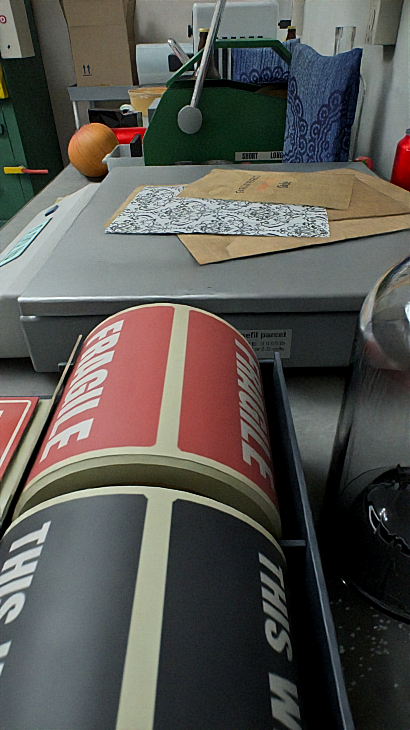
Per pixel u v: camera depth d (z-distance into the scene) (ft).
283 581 0.476
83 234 1.308
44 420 0.622
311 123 2.014
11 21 6.946
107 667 0.325
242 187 1.582
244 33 3.734
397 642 0.665
